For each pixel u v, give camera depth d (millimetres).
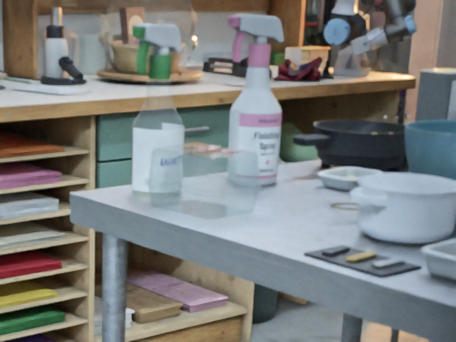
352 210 1496
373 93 3830
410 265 1202
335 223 1417
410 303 1113
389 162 1745
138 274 3863
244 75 3573
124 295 1618
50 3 3547
